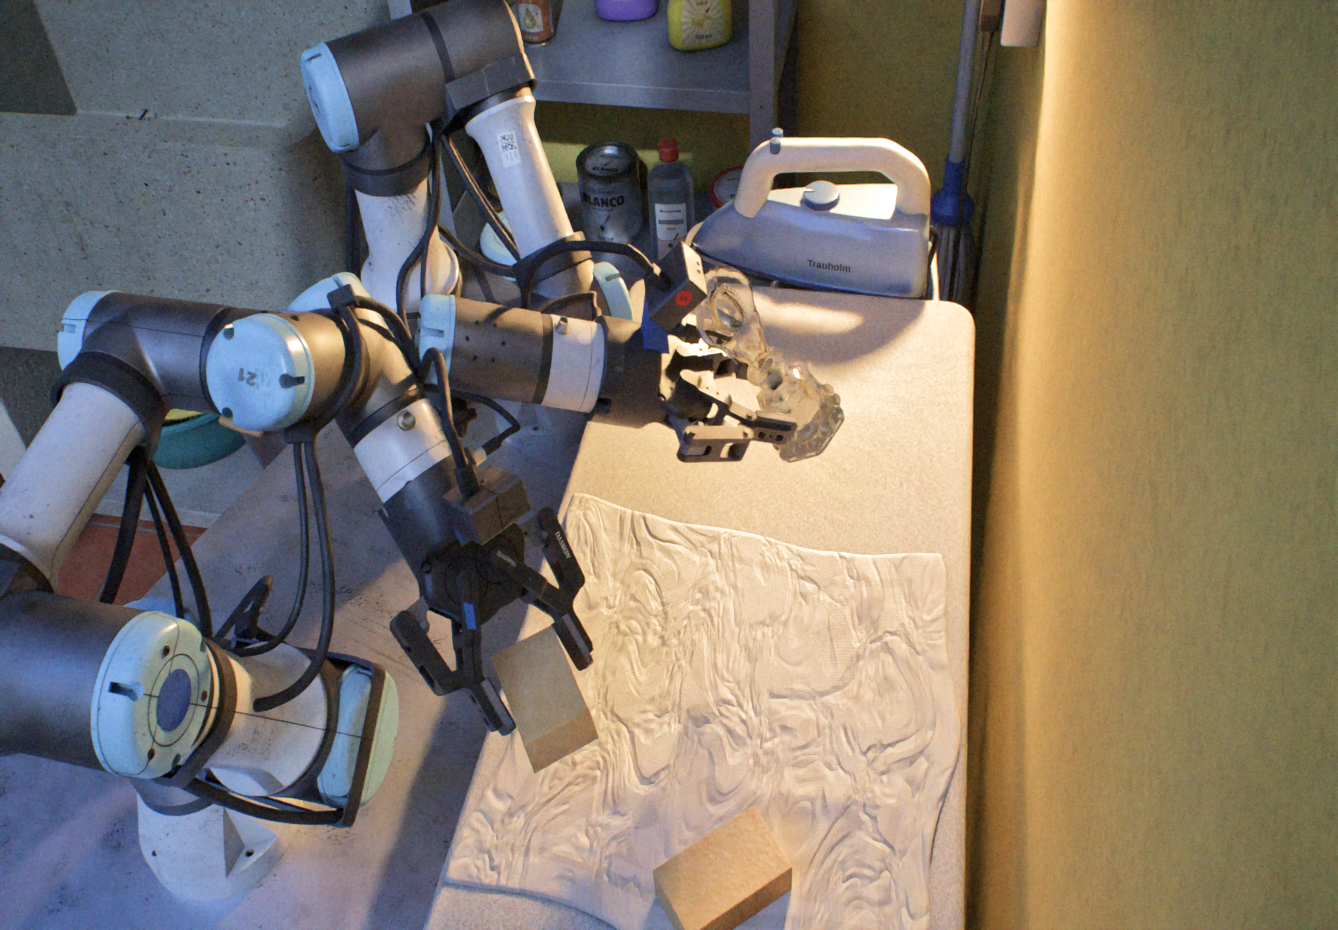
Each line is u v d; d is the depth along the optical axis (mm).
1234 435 417
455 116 1016
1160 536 513
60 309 1803
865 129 2025
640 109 2083
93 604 616
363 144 947
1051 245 974
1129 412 601
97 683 578
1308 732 323
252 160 1554
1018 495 1052
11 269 1769
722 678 943
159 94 2203
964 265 1817
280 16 2050
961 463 1086
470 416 968
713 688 938
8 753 1026
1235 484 411
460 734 1022
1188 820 433
